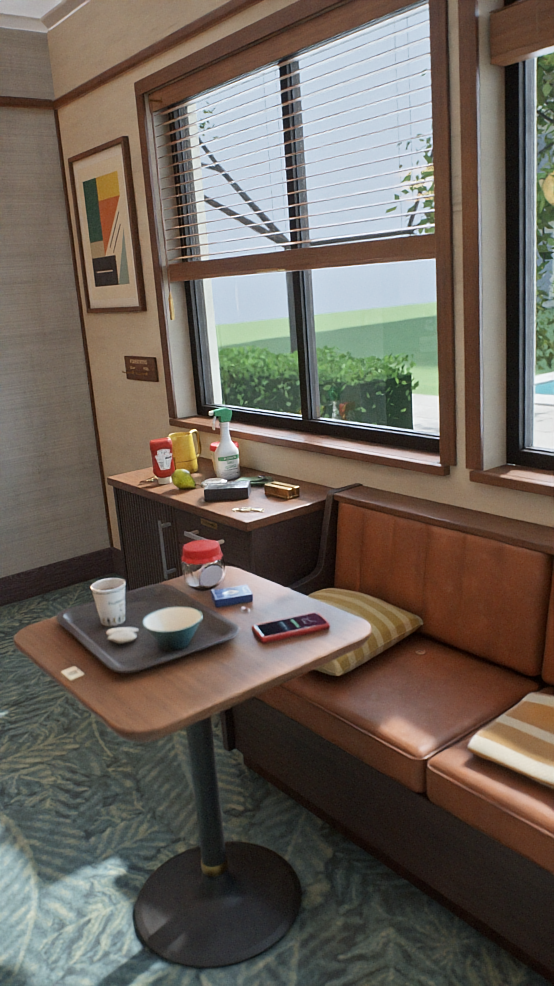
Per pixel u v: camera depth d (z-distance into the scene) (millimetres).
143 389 3659
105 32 3262
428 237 2209
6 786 2479
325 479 2759
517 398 2185
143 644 1703
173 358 3406
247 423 3217
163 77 2981
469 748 1708
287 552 2527
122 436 3934
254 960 1770
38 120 3709
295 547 2545
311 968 1738
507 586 2025
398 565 2313
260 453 3033
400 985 1679
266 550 2471
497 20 1898
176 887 1975
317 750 2083
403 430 2587
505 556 2029
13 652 3430
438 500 2363
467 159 2011
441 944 1776
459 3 1929
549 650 1947
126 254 3485
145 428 3725
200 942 1806
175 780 2453
